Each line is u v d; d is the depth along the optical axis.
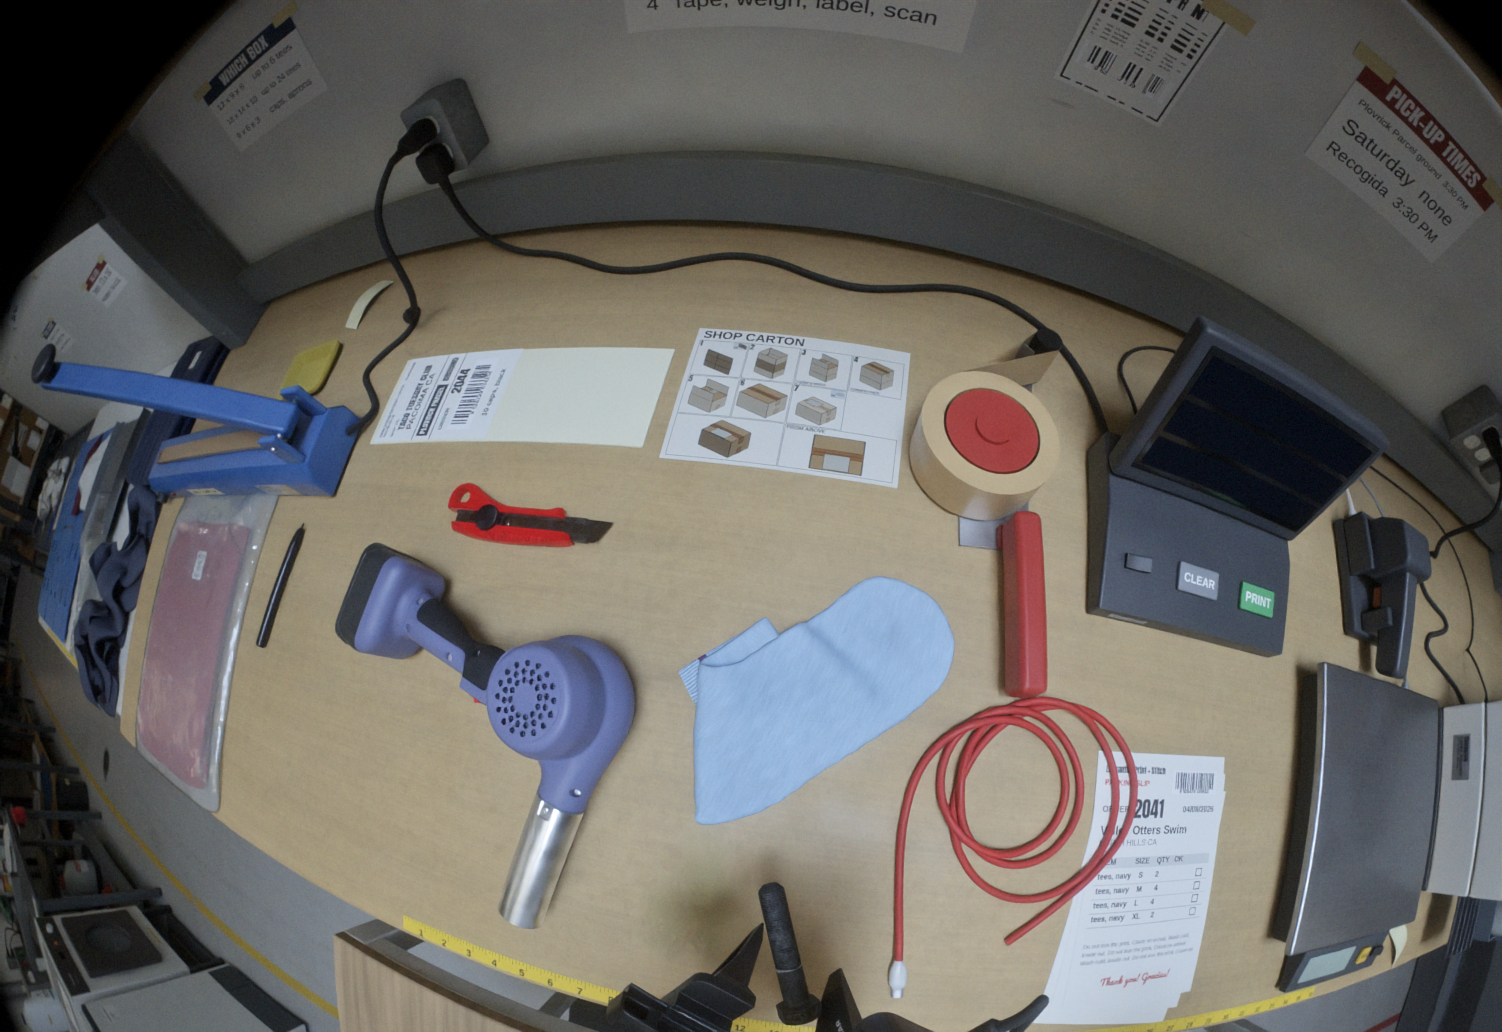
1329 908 0.333
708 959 0.352
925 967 0.359
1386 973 1.228
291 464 0.330
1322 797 0.348
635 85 0.284
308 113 0.165
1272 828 0.388
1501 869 0.247
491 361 0.411
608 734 0.318
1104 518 0.386
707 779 0.357
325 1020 1.023
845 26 0.226
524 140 0.327
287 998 1.013
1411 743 0.364
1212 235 0.339
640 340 0.423
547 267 0.435
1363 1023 1.190
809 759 0.373
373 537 0.383
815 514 0.405
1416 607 0.444
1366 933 0.330
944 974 0.358
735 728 0.366
